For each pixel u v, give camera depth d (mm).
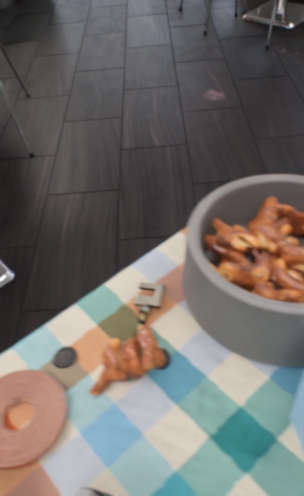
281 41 2750
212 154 1951
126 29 3142
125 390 372
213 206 428
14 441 342
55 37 3150
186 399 361
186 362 385
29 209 1791
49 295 1460
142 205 1746
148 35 3019
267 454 326
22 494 322
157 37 2979
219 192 431
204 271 362
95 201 1790
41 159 2045
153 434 344
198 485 315
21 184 1919
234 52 2696
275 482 312
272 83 2370
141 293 444
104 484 321
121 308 433
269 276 382
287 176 439
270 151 1928
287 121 2088
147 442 340
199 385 369
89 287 1469
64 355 397
